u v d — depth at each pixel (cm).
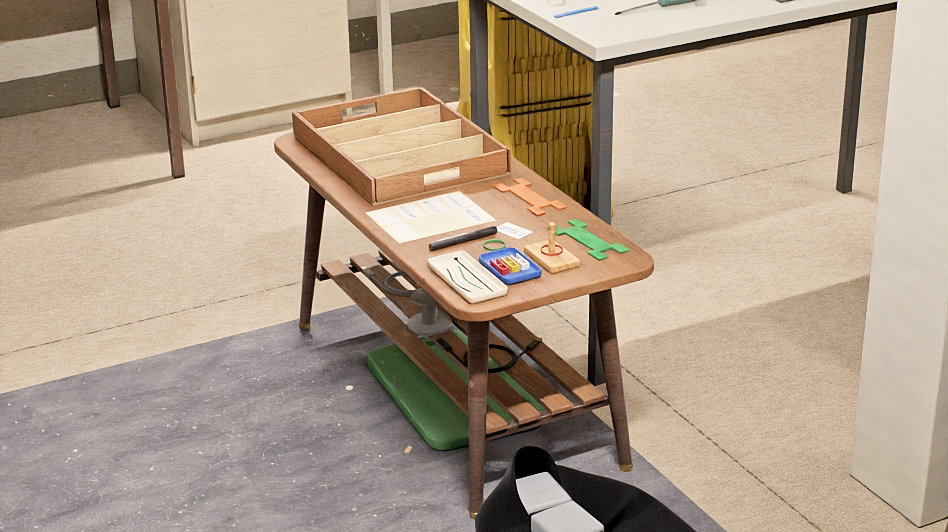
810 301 382.4
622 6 334.2
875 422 309.1
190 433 335.4
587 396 315.2
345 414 341.0
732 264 399.3
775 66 518.0
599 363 348.6
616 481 301.6
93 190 442.4
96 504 314.0
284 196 437.3
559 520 280.1
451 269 298.7
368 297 351.5
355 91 503.7
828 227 416.5
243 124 475.3
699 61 522.8
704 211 425.7
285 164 455.8
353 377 354.0
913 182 284.7
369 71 518.8
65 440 333.7
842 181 432.9
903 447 303.2
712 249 406.6
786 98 494.1
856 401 343.8
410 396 341.5
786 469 322.3
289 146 350.6
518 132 408.8
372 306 347.9
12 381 355.5
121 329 375.1
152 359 361.8
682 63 521.4
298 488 317.8
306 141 348.8
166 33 430.7
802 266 397.9
